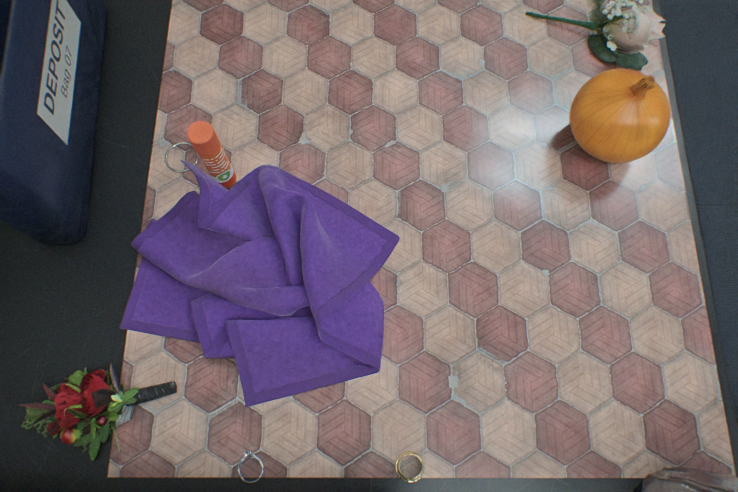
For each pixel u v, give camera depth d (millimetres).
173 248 518
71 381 486
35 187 445
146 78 585
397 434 479
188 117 570
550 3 615
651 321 510
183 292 514
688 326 508
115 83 583
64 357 498
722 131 1407
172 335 502
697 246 533
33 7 456
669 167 556
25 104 437
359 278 506
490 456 474
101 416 466
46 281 519
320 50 595
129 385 490
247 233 507
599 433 480
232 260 495
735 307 1272
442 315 510
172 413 483
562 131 568
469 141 564
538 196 546
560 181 551
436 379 493
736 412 1203
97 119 570
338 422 482
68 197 497
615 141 499
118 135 565
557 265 525
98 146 561
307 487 467
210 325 495
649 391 491
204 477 469
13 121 420
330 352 495
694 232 537
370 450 475
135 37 600
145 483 467
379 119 571
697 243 533
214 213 504
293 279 500
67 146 501
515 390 491
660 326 508
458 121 571
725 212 1341
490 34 603
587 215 540
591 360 499
